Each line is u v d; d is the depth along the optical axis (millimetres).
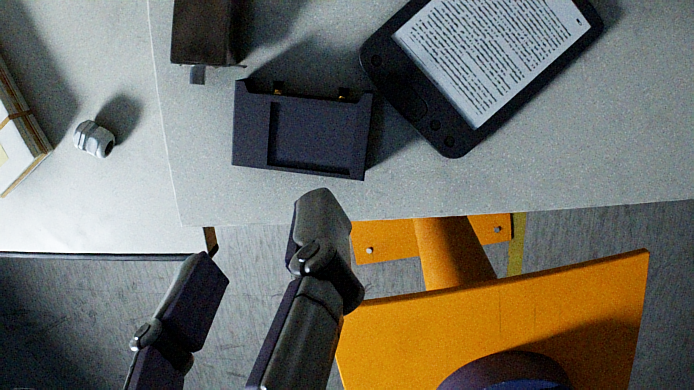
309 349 78
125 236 496
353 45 308
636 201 329
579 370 419
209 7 277
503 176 331
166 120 334
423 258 779
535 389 373
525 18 285
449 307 400
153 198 477
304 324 82
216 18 279
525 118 316
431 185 337
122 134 455
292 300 87
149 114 446
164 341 109
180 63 291
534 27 287
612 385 425
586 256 1374
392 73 304
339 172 316
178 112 332
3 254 525
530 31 288
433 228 822
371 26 303
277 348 75
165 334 110
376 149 331
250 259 1453
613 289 385
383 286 1452
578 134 316
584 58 298
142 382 90
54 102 448
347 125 305
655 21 282
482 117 310
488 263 684
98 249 505
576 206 334
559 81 305
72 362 1708
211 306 131
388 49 298
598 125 313
